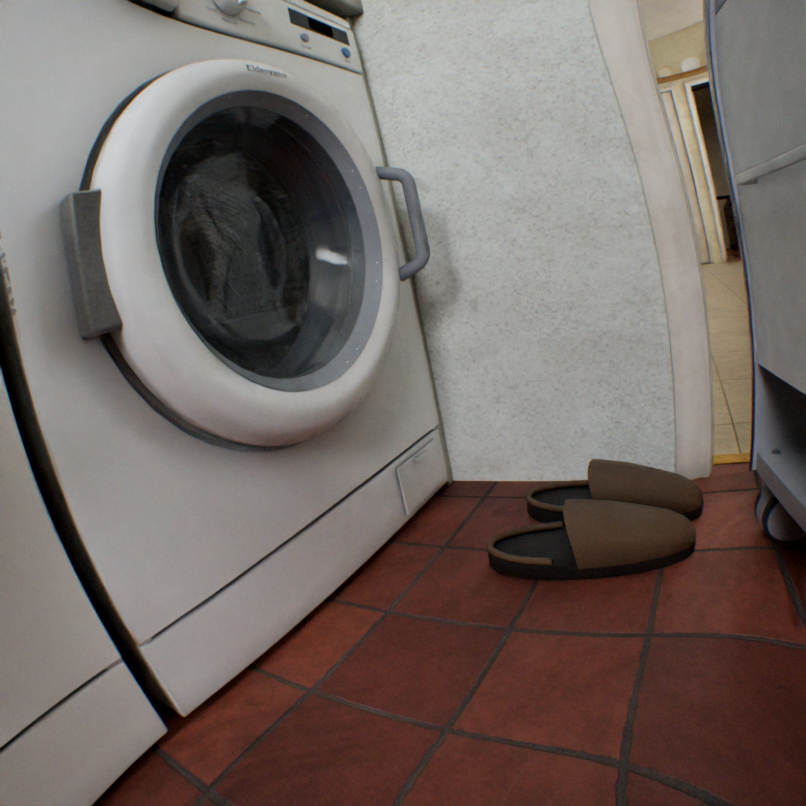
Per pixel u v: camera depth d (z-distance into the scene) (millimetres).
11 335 312
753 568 425
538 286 730
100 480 360
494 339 791
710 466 654
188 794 315
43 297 322
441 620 526
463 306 801
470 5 620
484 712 369
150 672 377
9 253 294
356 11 696
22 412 341
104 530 356
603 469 629
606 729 308
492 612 518
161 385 392
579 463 774
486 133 692
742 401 883
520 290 746
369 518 673
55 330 332
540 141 655
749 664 321
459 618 522
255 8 508
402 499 744
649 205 593
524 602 521
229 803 304
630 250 641
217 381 420
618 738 296
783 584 388
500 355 793
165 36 404
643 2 3342
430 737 352
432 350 852
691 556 492
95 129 350
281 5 550
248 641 474
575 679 377
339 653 498
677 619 402
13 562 282
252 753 353
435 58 683
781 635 337
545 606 503
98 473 359
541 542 595
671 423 677
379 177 659
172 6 400
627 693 337
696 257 583
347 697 424
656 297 640
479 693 396
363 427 672
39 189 312
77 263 324
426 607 557
